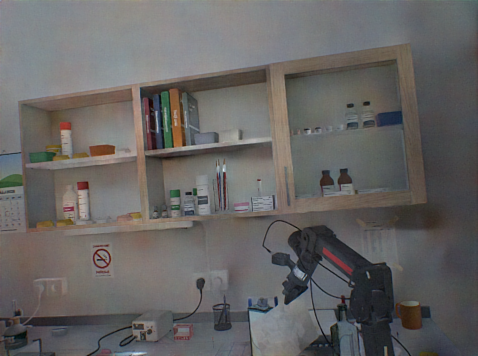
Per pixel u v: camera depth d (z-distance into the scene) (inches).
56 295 77.69
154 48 76.70
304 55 71.12
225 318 69.43
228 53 73.83
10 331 67.65
